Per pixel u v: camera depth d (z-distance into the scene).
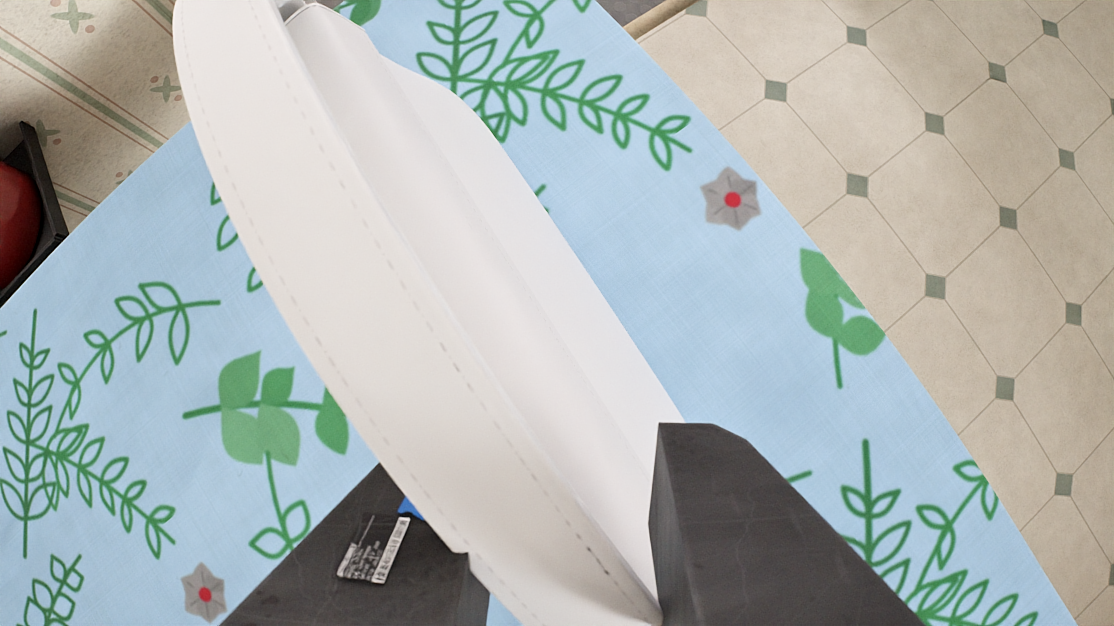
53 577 0.294
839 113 1.049
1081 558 0.889
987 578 0.259
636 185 0.302
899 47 1.061
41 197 0.408
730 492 0.091
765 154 1.047
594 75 0.313
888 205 1.017
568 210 0.303
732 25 1.090
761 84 1.067
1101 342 0.945
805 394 0.281
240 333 0.306
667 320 0.291
